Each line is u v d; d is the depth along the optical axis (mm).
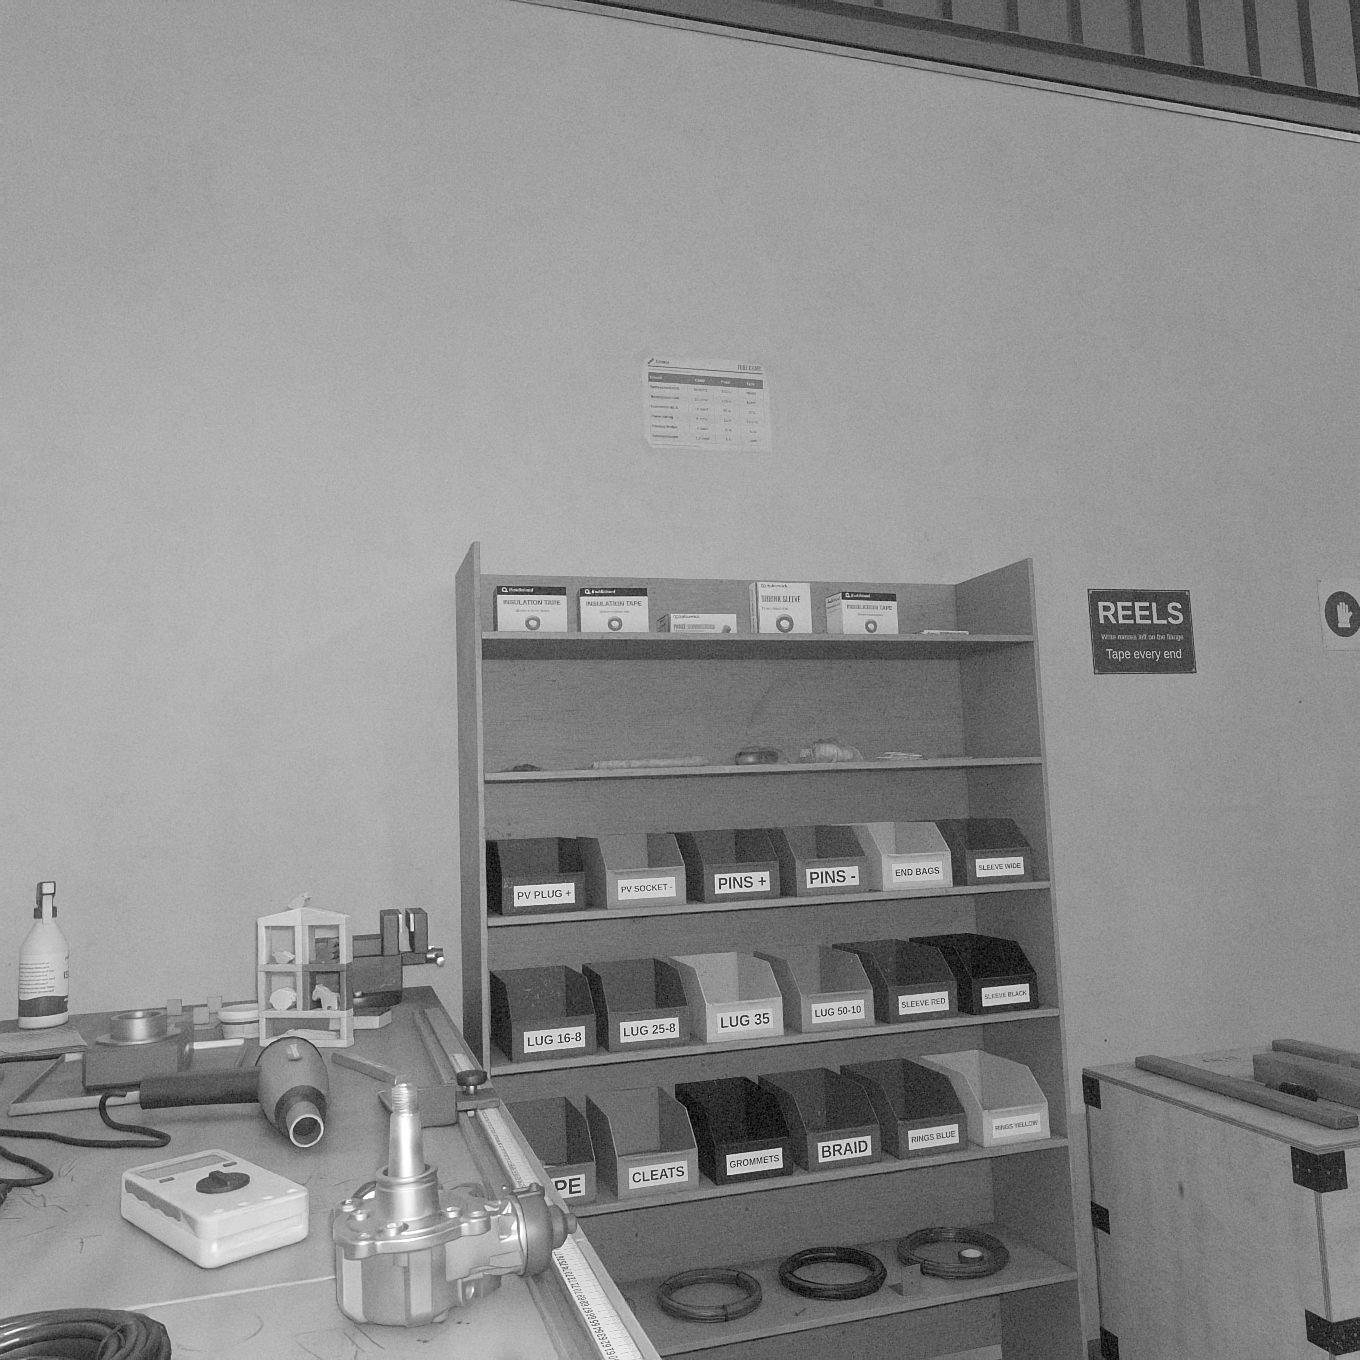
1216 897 2831
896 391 2723
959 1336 2469
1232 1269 2079
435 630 2346
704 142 2647
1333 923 2926
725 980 2363
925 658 2600
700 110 2653
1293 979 2871
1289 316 3105
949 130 2848
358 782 2269
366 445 2346
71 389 2195
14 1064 1627
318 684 2268
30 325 2186
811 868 2192
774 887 2165
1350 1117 1988
